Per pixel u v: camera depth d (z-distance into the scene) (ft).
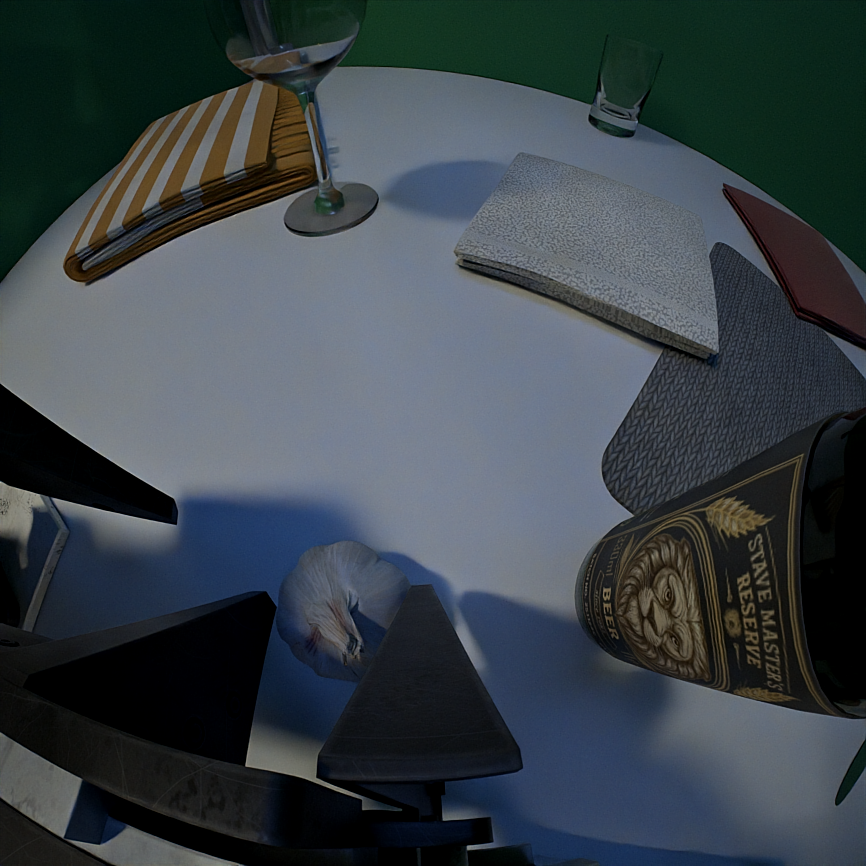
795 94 0.570
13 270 0.849
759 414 0.576
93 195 0.981
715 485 0.246
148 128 0.944
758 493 0.175
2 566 0.423
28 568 0.430
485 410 0.581
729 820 0.315
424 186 0.796
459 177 0.814
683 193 0.867
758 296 0.697
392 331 0.632
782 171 0.855
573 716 0.423
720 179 0.957
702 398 0.584
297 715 0.421
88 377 0.614
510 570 0.500
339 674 0.357
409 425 0.572
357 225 0.739
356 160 0.857
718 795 0.341
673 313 0.574
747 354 0.626
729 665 0.169
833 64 0.395
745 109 0.751
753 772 0.347
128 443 0.559
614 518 0.523
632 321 0.591
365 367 0.607
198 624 0.258
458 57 1.148
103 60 0.655
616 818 0.349
